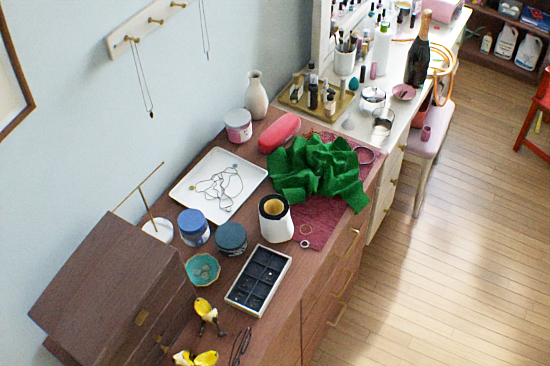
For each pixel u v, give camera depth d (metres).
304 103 1.688
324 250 1.197
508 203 2.393
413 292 2.061
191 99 1.270
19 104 0.732
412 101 1.721
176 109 1.225
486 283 2.092
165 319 0.949
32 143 0.806
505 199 2.410
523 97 2.958
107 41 0.881
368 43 1.835
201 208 1.261
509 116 2.829
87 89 0.900
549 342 1.890
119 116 1.028
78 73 0.857
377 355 1.870
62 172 0.916
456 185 2.461
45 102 0.802
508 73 3.083
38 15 0.698
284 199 1.165
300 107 1.650
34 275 0.918
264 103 1.441
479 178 2.497
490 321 1.968
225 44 1.312
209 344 1.023
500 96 2.949
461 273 2.126
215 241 1.148
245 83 1.506
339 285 1.640
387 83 1.782
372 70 1.758
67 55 0.810
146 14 0.950
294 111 1.665
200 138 1.391
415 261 2.164
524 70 3.025
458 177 2.497
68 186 0.948
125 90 1.013
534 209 2.371
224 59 1.339
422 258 2.175
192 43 1.172
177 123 1.254
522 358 1.847
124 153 1.094
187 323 1.051
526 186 2.471
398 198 2.396
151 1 0.967
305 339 1.473
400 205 2.368
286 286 1.128
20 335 0.908
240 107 1.539
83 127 0.931
